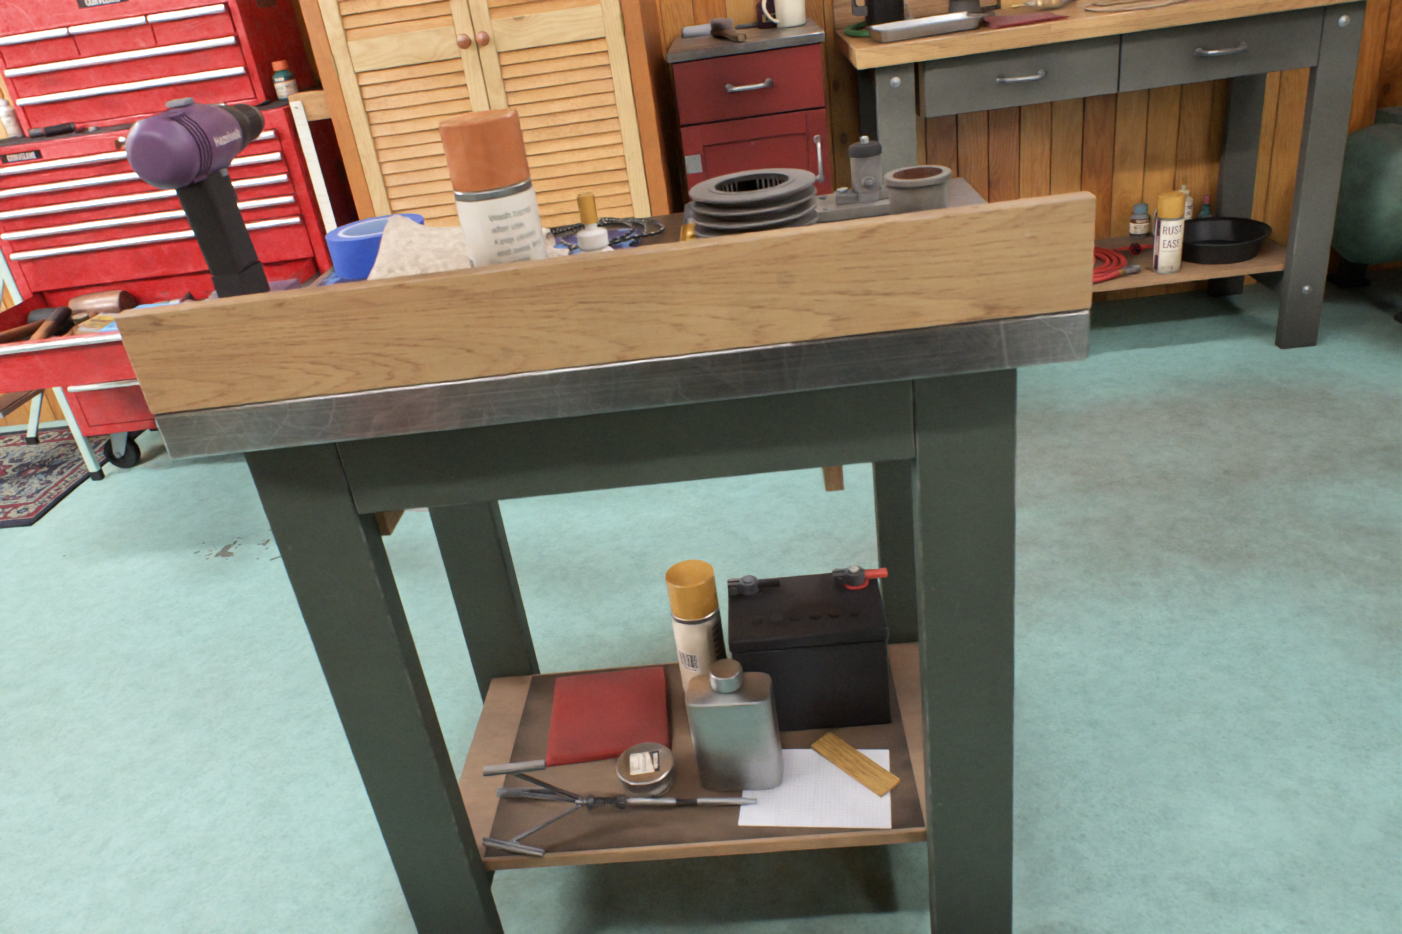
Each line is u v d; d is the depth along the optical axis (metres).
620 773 1.268
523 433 0.918
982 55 2.384
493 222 0.836
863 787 1.236
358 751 1.094
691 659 1.371
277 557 2.405
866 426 0.903
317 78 2.940
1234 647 1.692
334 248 1.204
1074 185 2.999
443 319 0.841
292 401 0.879
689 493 2.414
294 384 0.872
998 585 0.972
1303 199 2.504
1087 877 1.339
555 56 2.400
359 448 0.931
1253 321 2.864
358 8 2.371
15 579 2.482
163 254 2.648
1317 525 1.964
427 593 2.176
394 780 1.110
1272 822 1.377
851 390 0.888
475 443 0.924
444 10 2.366
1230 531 1.985
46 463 3.111
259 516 2.611
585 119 2.462
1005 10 2.668
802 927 1.329
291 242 2.622
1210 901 1.284
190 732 1.861
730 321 0.833
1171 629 1.753
